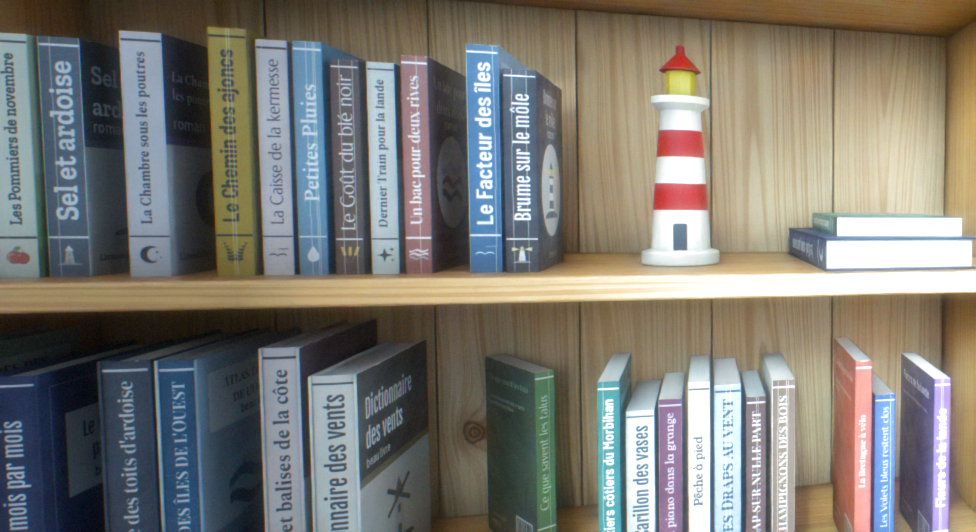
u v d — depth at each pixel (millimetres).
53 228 515
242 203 537
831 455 891
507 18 770
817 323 875
